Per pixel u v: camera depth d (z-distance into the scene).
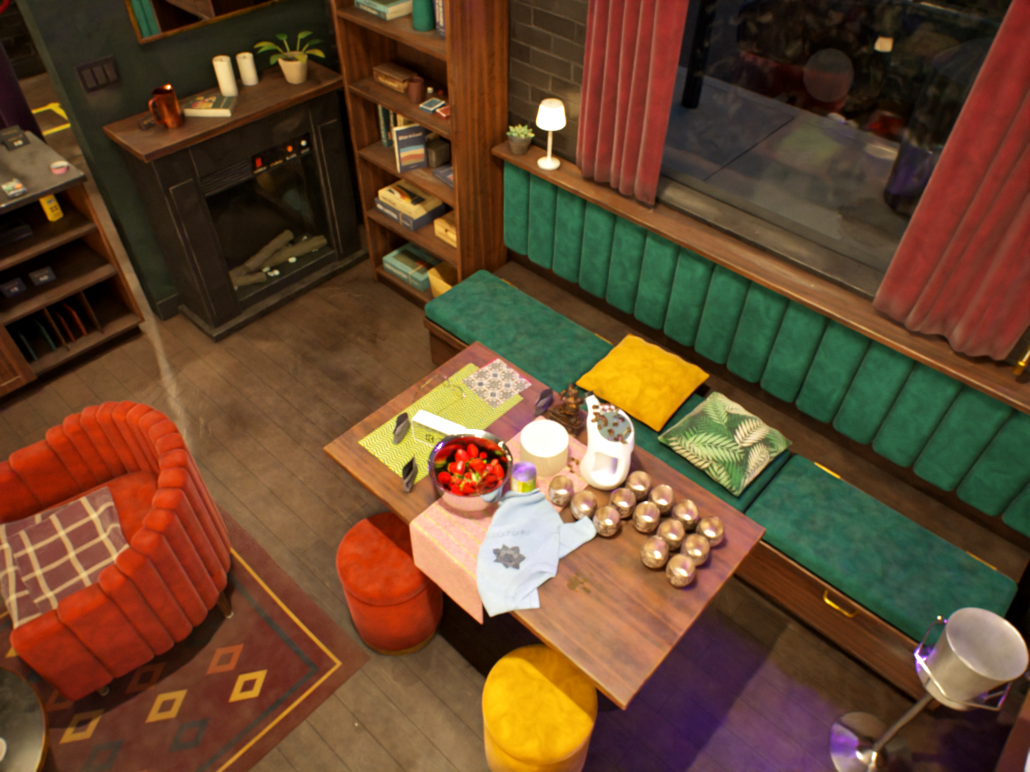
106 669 2.326
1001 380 2.256
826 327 2.604
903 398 2.511
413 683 2.605
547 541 2.121
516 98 3.133
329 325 3.900
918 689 2.493
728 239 2.740
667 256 2.885
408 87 3.194
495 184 3.381
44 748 2.032
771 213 2.822
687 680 2.634
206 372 3.641
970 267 2.137
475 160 3.195
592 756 2.451
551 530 2.168
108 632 2.217
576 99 2.918
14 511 2.545
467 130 3.064
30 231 3.265
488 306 3.318
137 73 3.184
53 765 2.392
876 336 2.396
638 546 2.142
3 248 3.204
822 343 2.622
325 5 3.675
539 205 3.228
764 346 2.799
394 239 4.083
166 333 3.829
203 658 2.646
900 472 2.775
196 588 2.433
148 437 2.426
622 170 2.807
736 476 2.601
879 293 2.383
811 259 2.623
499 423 2.457
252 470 3.233
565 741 2.055
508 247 3.545
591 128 2.804
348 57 3.279
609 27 2.515
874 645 2.526
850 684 2.637
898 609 2.340
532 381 2.595
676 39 2.388
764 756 2.463
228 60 3.290
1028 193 1.951
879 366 2.505
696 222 2.813
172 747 2.438
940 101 4.253
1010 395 2.212
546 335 3.193
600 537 2.160
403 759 2.432
